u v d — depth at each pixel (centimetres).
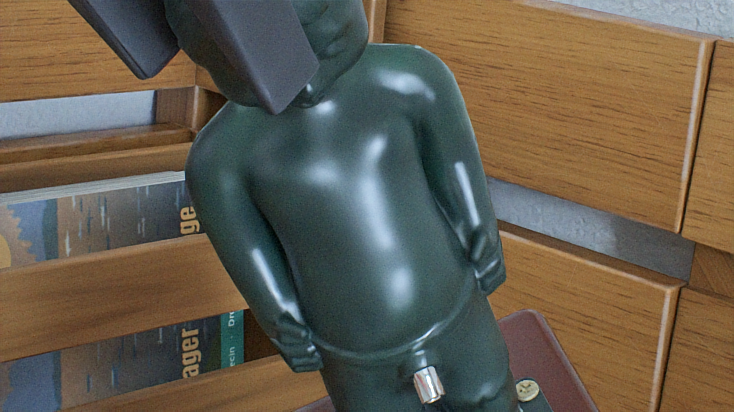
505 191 105.6
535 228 104.1
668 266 97.4
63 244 96.7
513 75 97.2
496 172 98.7
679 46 89.0
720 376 89.6
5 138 112.8
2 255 93.6
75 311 80.2
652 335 91.8
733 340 89.0
